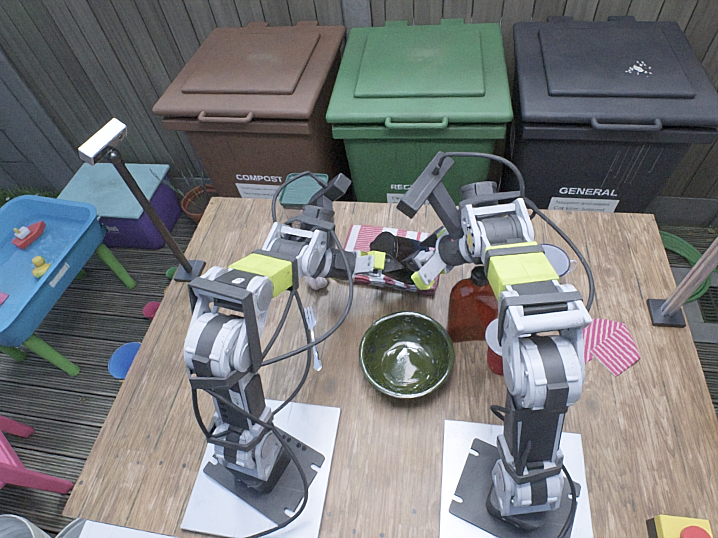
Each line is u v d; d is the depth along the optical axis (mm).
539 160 1291
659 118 1088
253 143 1409
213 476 770
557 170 1310
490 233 600
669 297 861
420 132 1224
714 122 1070
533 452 575
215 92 1331
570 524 677
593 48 1268
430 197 682
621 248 1003
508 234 599
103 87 2026
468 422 794
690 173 1910
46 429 1794
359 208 1156
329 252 787
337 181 782
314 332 948
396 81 1255
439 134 1222
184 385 902
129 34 1798
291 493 742
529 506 640
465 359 880
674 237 2056
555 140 1225
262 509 731
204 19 1702
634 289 937
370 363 867
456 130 1205
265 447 666
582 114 1118
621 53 1240
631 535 678
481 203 683
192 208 2304
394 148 1318
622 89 1138
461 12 1541
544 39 1321
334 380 879
